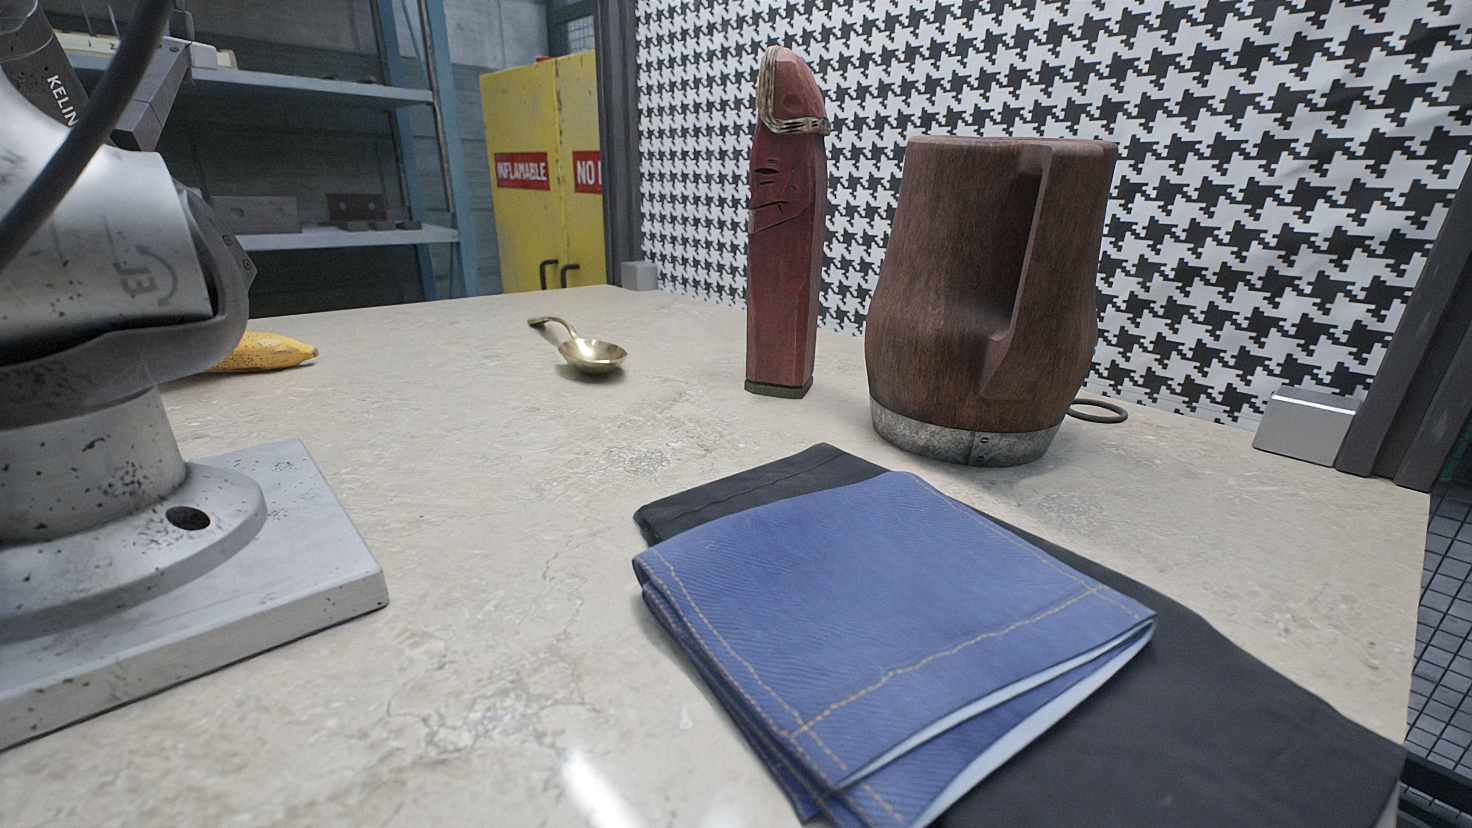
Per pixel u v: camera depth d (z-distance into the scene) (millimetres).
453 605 230
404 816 155
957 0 495
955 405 338
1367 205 356
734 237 748
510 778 165
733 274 765
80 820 152
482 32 1816
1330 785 157
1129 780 157
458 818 155
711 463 351
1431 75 328
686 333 642
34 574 187
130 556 200
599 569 254
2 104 174
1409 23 330
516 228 1437
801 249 416
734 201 734
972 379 327
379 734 177
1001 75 484
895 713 165
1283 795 154
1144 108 423
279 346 477
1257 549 282
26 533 191
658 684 197
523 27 1887
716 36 694
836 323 663
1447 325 325
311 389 449
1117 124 436
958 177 310
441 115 1437
